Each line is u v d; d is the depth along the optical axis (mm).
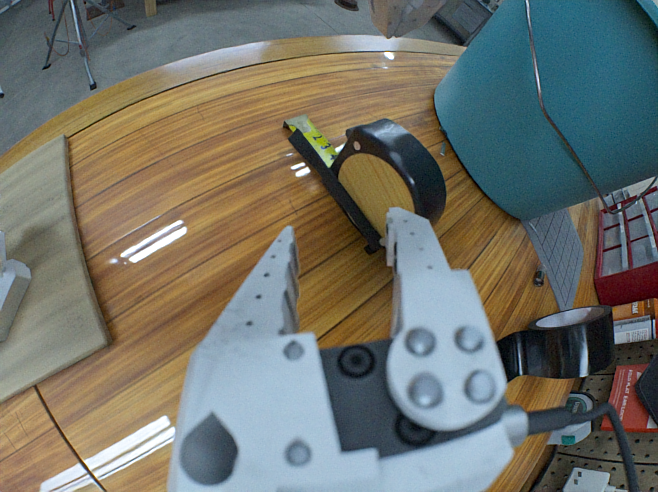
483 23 2095
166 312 124
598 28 63
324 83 208
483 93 180
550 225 294
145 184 136
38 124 780
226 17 1421
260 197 159
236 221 150
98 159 127
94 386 96
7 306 70
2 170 91
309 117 190
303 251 160
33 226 93
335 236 170
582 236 361
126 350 110
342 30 1797
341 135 196
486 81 172
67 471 68
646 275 228
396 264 81
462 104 207
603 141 112
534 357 184
